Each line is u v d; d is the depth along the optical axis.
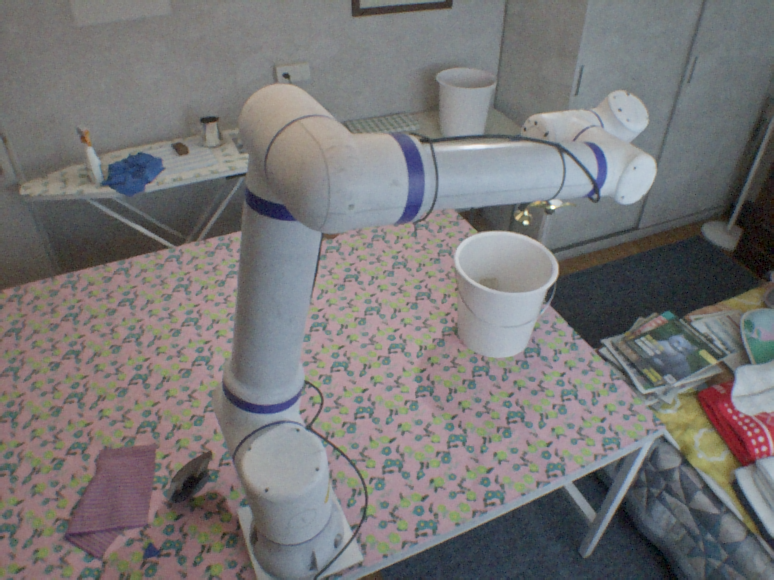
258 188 0.859
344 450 1.391
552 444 1.412
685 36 2.632
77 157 2.397
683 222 3.538
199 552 1.182
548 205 1.603
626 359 1.848
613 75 2.598
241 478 1.010
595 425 1.458
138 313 1.747
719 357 1.822
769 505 1.476
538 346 1.673
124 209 2.627
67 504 1.250
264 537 1.091
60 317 1.725
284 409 1.104
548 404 1.509
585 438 1.426
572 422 1.465
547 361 1.628
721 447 1.669
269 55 2.486
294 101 0.824
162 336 1.674
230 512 1.256
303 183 0.717
